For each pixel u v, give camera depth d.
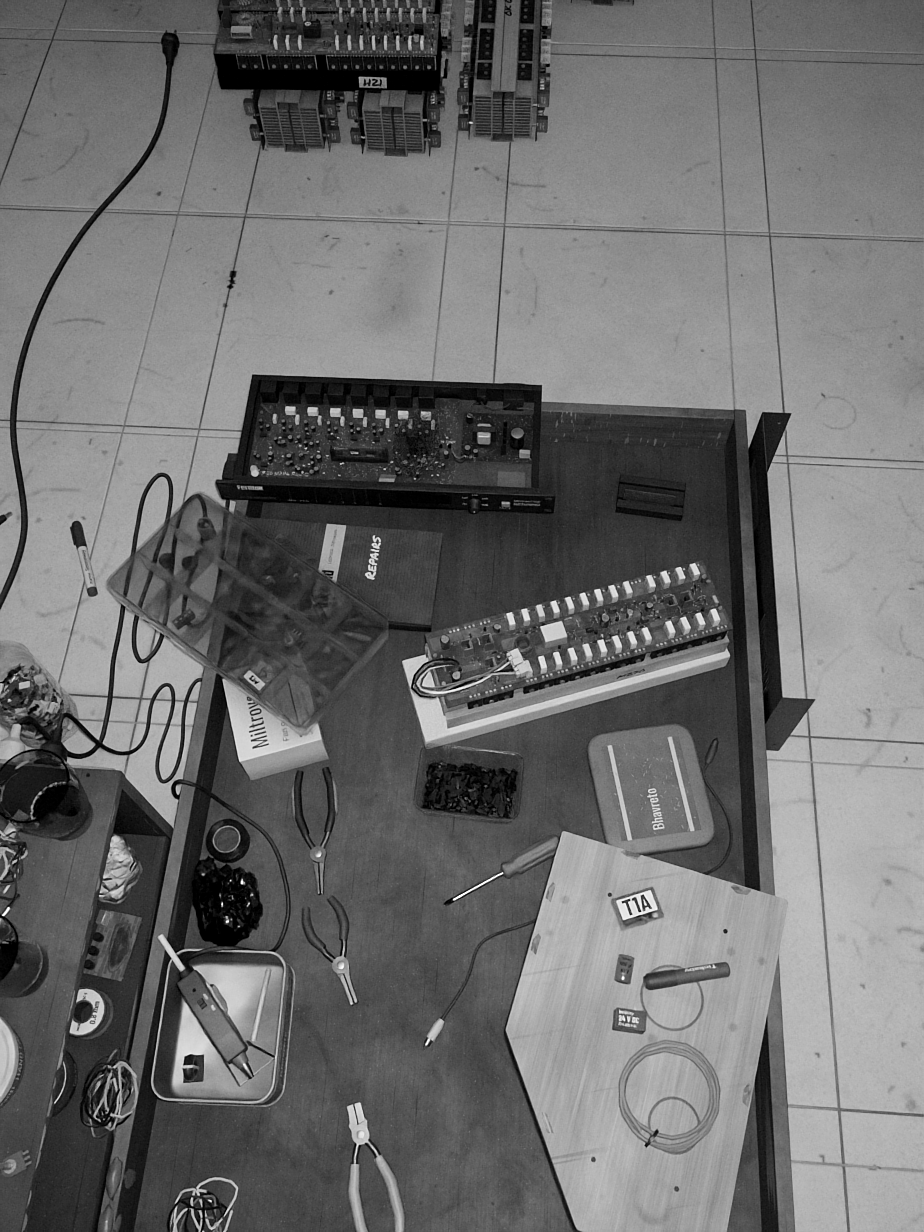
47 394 1.917
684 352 1.934
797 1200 1.337
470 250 2.053
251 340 1.964
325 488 1.624
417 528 1.736
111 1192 1.239
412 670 1.585
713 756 1.545
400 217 2.095
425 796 1.525
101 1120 1.268
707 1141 1.155
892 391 1.887
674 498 1.711
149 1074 1.331
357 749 1.570
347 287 2.017
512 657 1.470
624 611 1.538
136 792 1.302
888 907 1.493
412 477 1.669
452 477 1.668
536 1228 1.295
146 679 1.667
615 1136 1.159
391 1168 1.327
